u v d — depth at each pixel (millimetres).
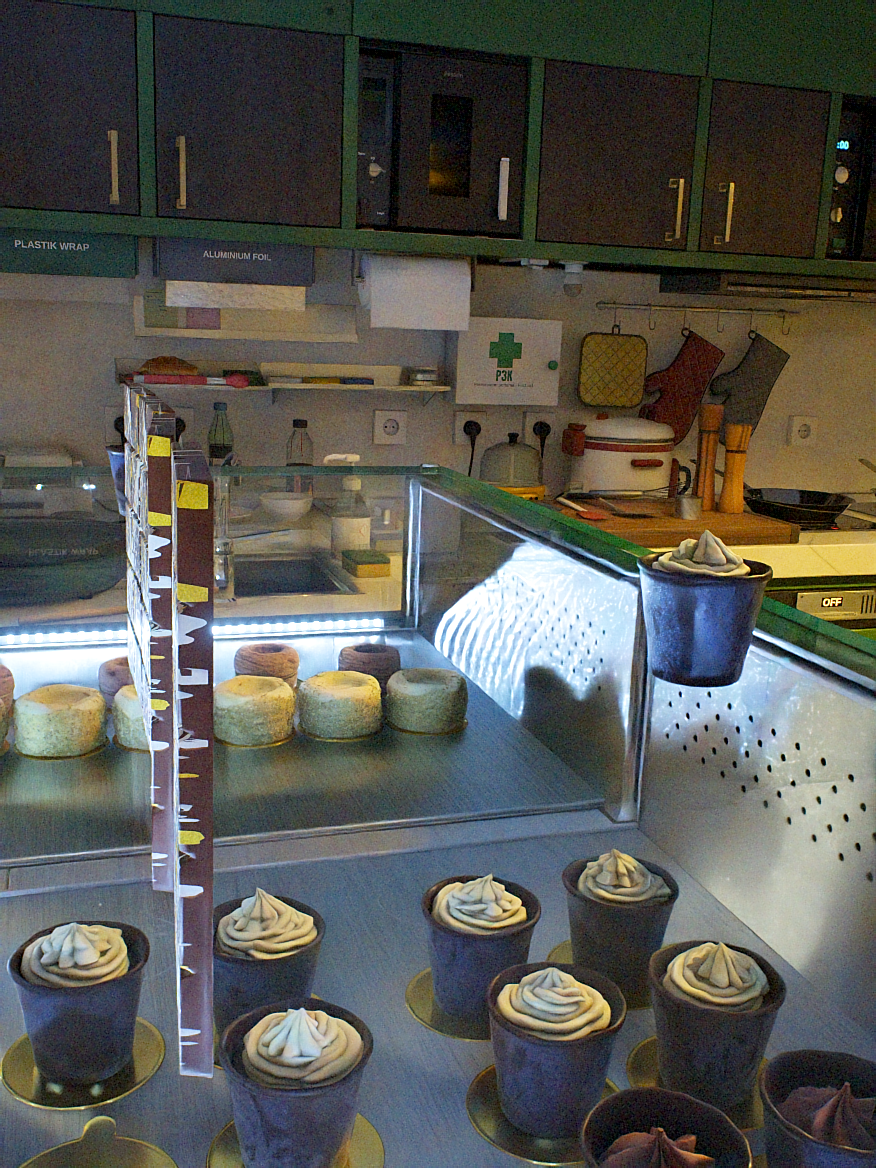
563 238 2502
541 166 2451
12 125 2126
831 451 3275
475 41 2348
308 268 2466
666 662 628
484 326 2771
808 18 2559
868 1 2594
